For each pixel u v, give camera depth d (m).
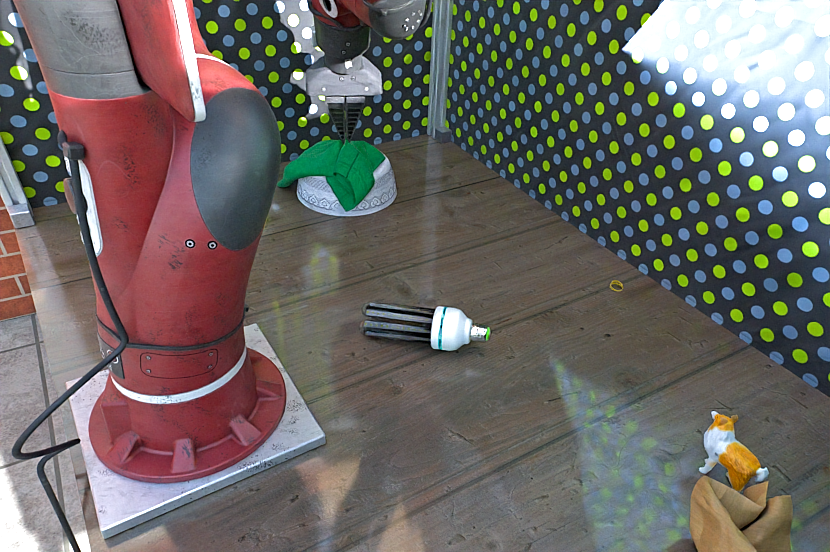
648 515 0.703
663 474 0.747
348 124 1.115
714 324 0.972
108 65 0.492
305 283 1.001
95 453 0.709
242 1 1.123
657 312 0.988
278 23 1.174
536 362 0.884
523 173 1.265
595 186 1.107
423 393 0.826
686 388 0.860
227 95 0.584
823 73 0.757
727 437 0.714
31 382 1.851
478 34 1.263
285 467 0.726
